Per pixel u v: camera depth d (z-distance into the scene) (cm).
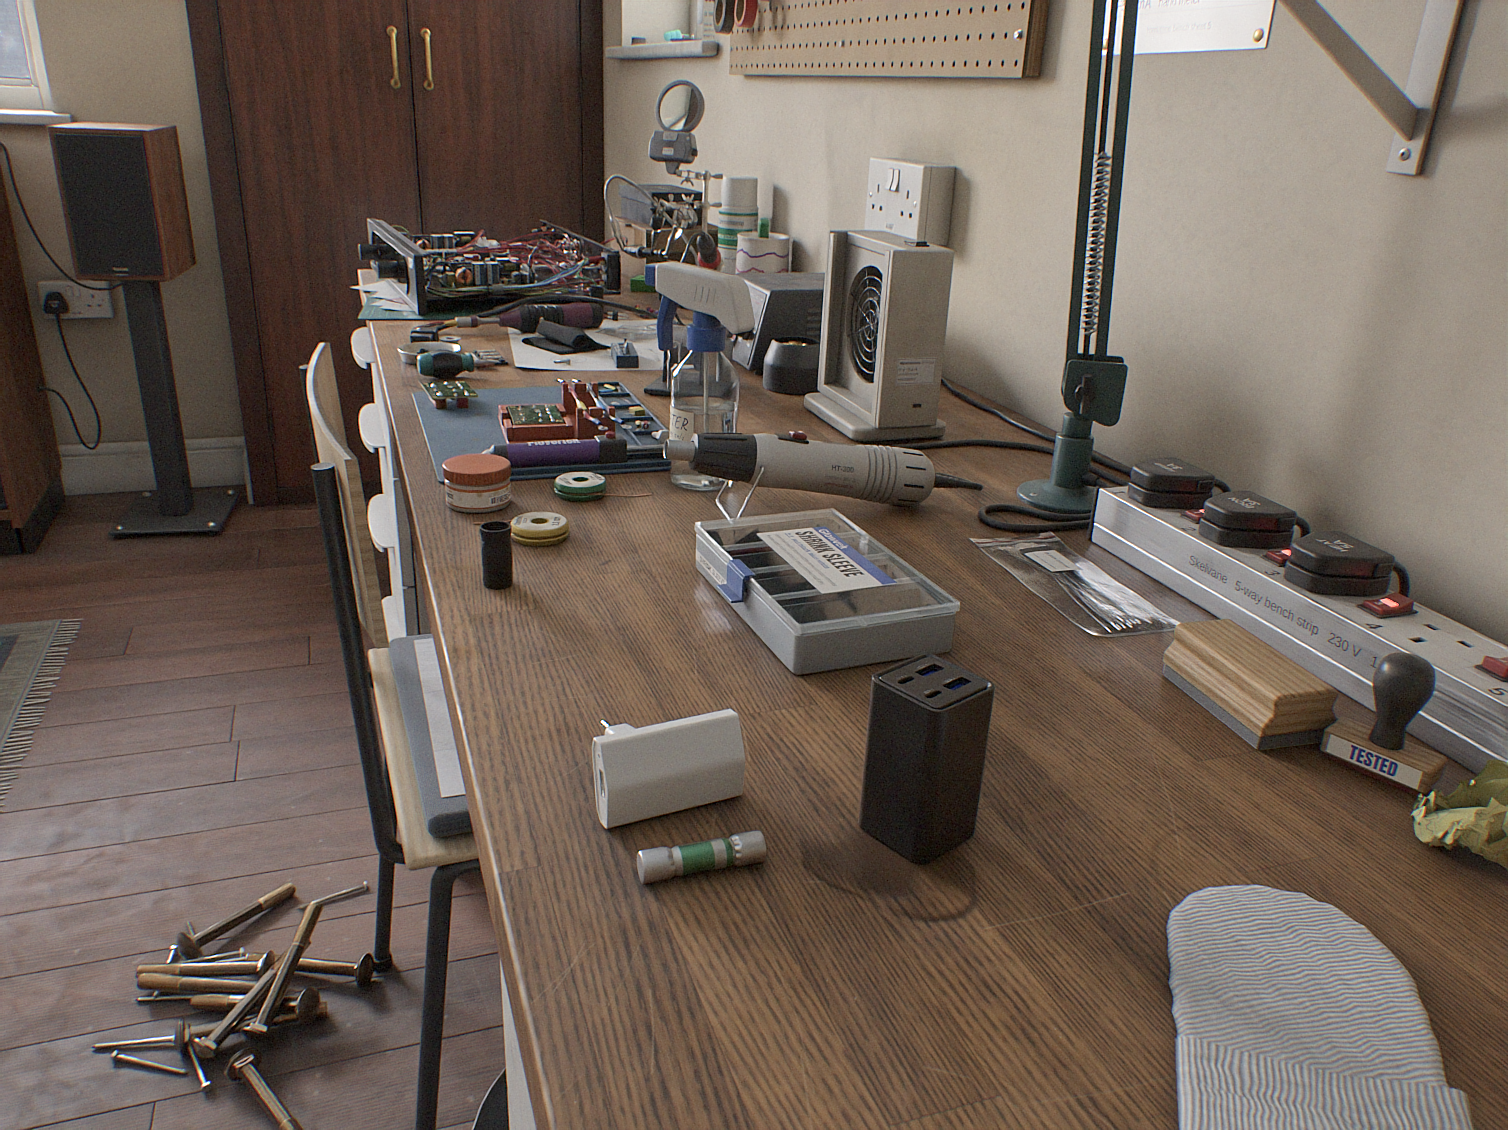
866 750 49.4
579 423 100.9
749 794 53.1
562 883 46.6
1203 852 50.5
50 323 281.0
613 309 166.1
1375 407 79.6
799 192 172.7
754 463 85.0
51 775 179.9
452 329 147.8
